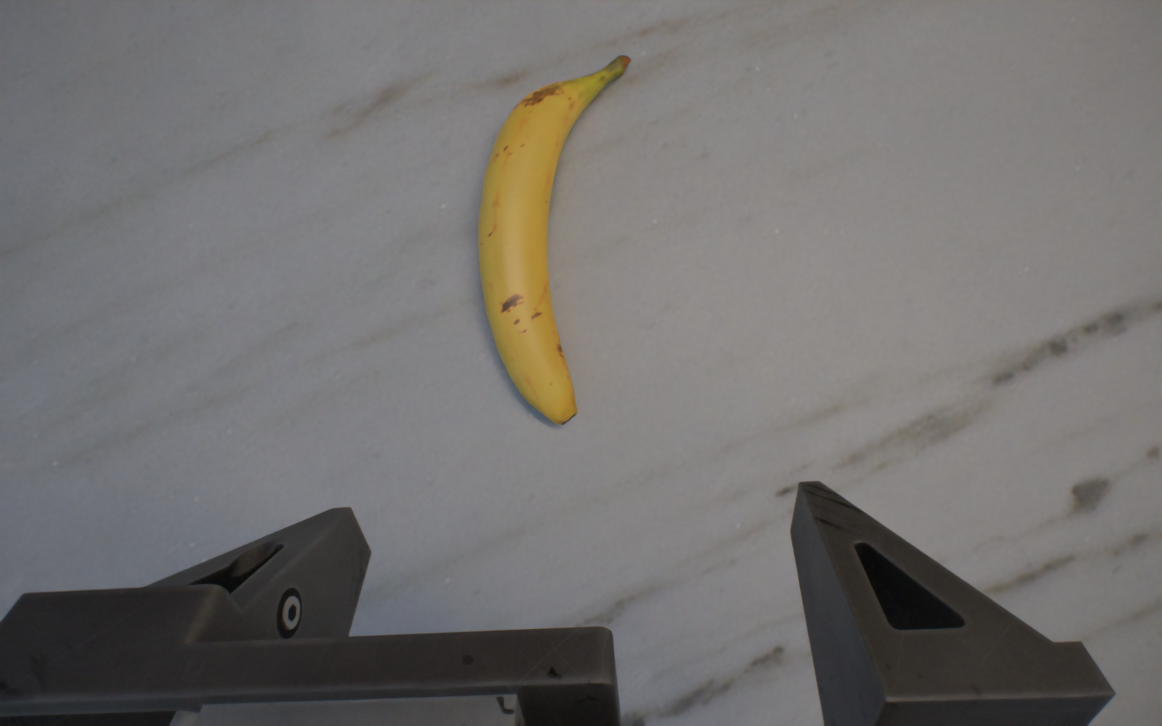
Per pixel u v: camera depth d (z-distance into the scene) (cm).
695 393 30.3
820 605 12.1
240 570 11.5
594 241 30.8
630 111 31.2
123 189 31.3
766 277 30.6
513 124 28.8
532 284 28.3
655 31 31.5
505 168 28.4
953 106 31.0
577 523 29.9
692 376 30.3
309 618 11.6
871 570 11.8
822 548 11.8
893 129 31.0
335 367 30.6
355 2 31.8
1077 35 31.2
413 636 8.1
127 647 8.4
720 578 29.7
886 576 11.5
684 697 29.3
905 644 9.9
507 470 30.1
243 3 31.9
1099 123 30.9
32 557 30.2
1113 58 31.1
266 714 7.8
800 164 30.9
